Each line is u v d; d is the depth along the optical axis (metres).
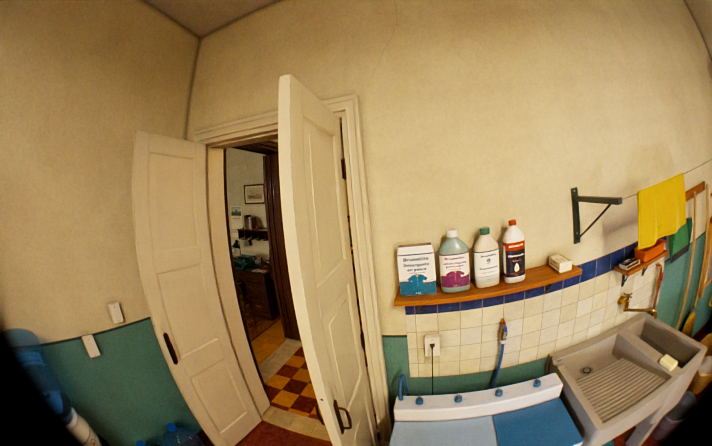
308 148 0.772
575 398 0.370
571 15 0.980
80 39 0.589
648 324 0.479
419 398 0.651
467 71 1.074
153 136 0.983
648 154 0.760
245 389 1.002
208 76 1.479
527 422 0.393
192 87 1.511
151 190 0.933
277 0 1.424
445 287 0.834
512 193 0.942
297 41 1.326
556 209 0.878
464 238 0.959
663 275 0.583
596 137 0.871
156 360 0.680
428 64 1.123
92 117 0.726
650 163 0.749
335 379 0.595
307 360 0.522
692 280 0.443
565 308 0.765
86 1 0.561
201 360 0.838
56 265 0.355
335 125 1.088
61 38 0.459
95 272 0.577
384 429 0.793
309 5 1.361
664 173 0.705
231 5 1.356
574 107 0.922
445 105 1.073
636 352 0.375
